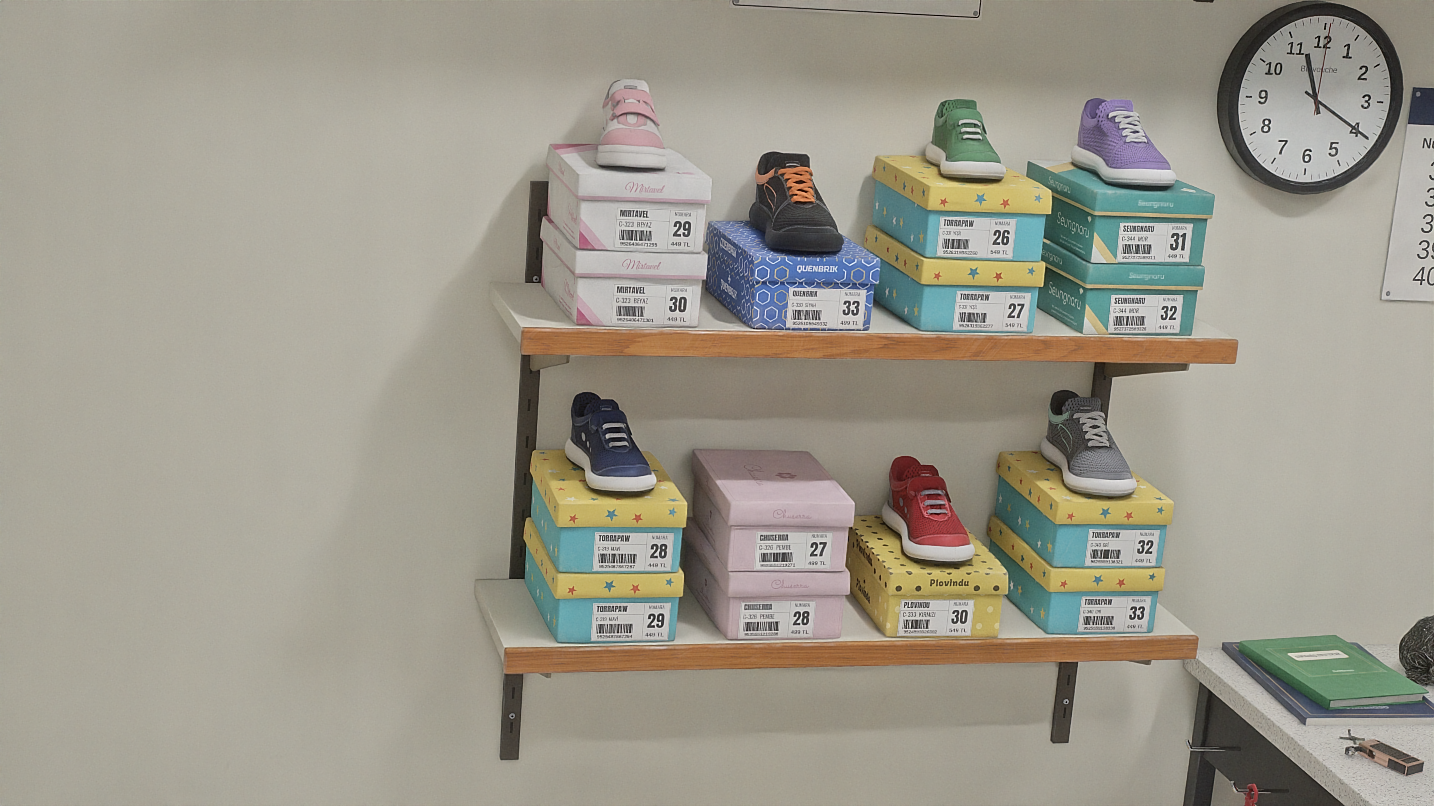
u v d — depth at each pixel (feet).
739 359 9.986
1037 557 9.812
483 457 9.827
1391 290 10.637
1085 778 10.957
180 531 9.599
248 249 9.359
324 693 9.936
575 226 8.858
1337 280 10.577
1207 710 10.826
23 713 9.643
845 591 9.459
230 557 9.679
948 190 9.093
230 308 9.404
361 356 9.586
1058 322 9.626
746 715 10.444
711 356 9.012
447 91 9.382
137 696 9.741
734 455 9.899
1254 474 10.741
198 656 9.759
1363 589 11.048
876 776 10.686
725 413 10.036
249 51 9.154
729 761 10.485
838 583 9.443
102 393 9.371
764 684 10.425
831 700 10.527
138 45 9.047
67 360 9.303
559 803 10.338
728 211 9.799
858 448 10.230
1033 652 9.697
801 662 9.452
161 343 9.375
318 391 9.582
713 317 9.237
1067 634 9.782
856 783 10.670
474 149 9.471
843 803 10.682
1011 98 9.968
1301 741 9.850
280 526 9.695
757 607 9.390
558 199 9.239
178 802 9.909
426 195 9.474
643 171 8.877
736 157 9.745
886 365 10.157
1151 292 9.443
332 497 9.716
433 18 9.291
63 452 9.397
